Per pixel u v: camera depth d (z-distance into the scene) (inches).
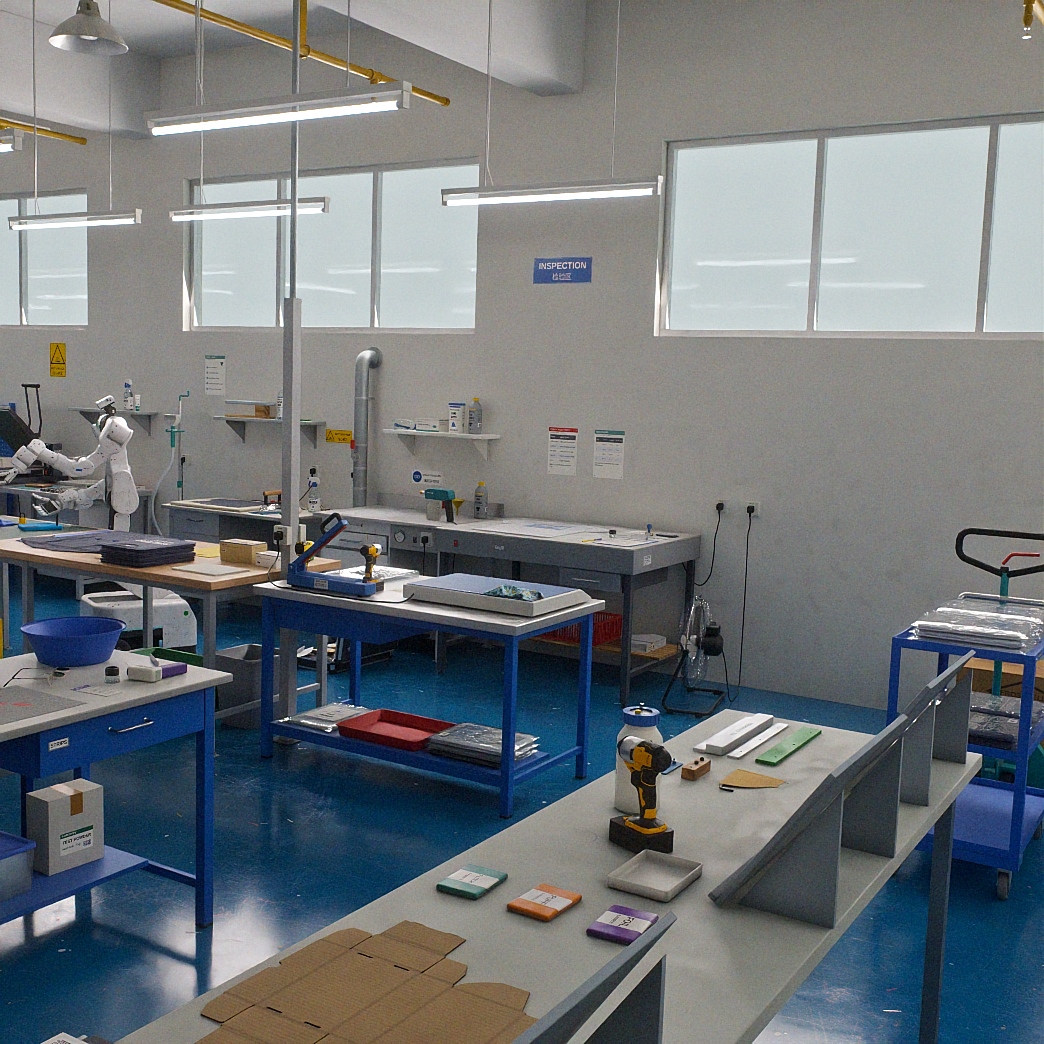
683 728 250.52
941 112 254.38
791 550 278.66
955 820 182.13
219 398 368.27
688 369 288.36
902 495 264.68
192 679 147.57
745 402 281.64
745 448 282.51
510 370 314.01
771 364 277.70
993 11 247.67
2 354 420.02
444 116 318.47
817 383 272.51
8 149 201.74
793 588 279.11
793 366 275.07
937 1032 125.05
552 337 306.82
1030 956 153.48
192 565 231.34
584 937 78.88
